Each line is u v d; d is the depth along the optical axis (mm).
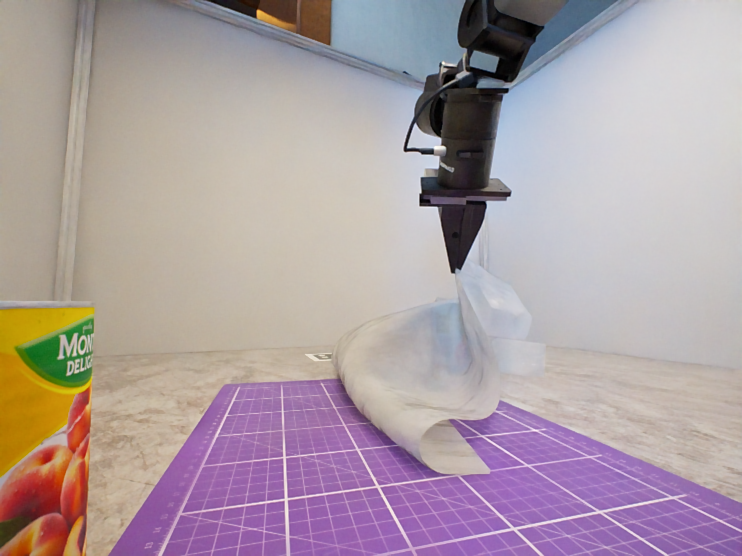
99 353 650
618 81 764
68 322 101
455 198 388
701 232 624
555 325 875
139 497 180
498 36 327
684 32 660
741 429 289
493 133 366
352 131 928
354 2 1050
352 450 235
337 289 876
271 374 498
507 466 213
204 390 403
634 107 732
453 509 168
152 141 714
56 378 96
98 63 682
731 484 198
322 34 959
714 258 606
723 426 296
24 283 512
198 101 760
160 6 739
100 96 679
